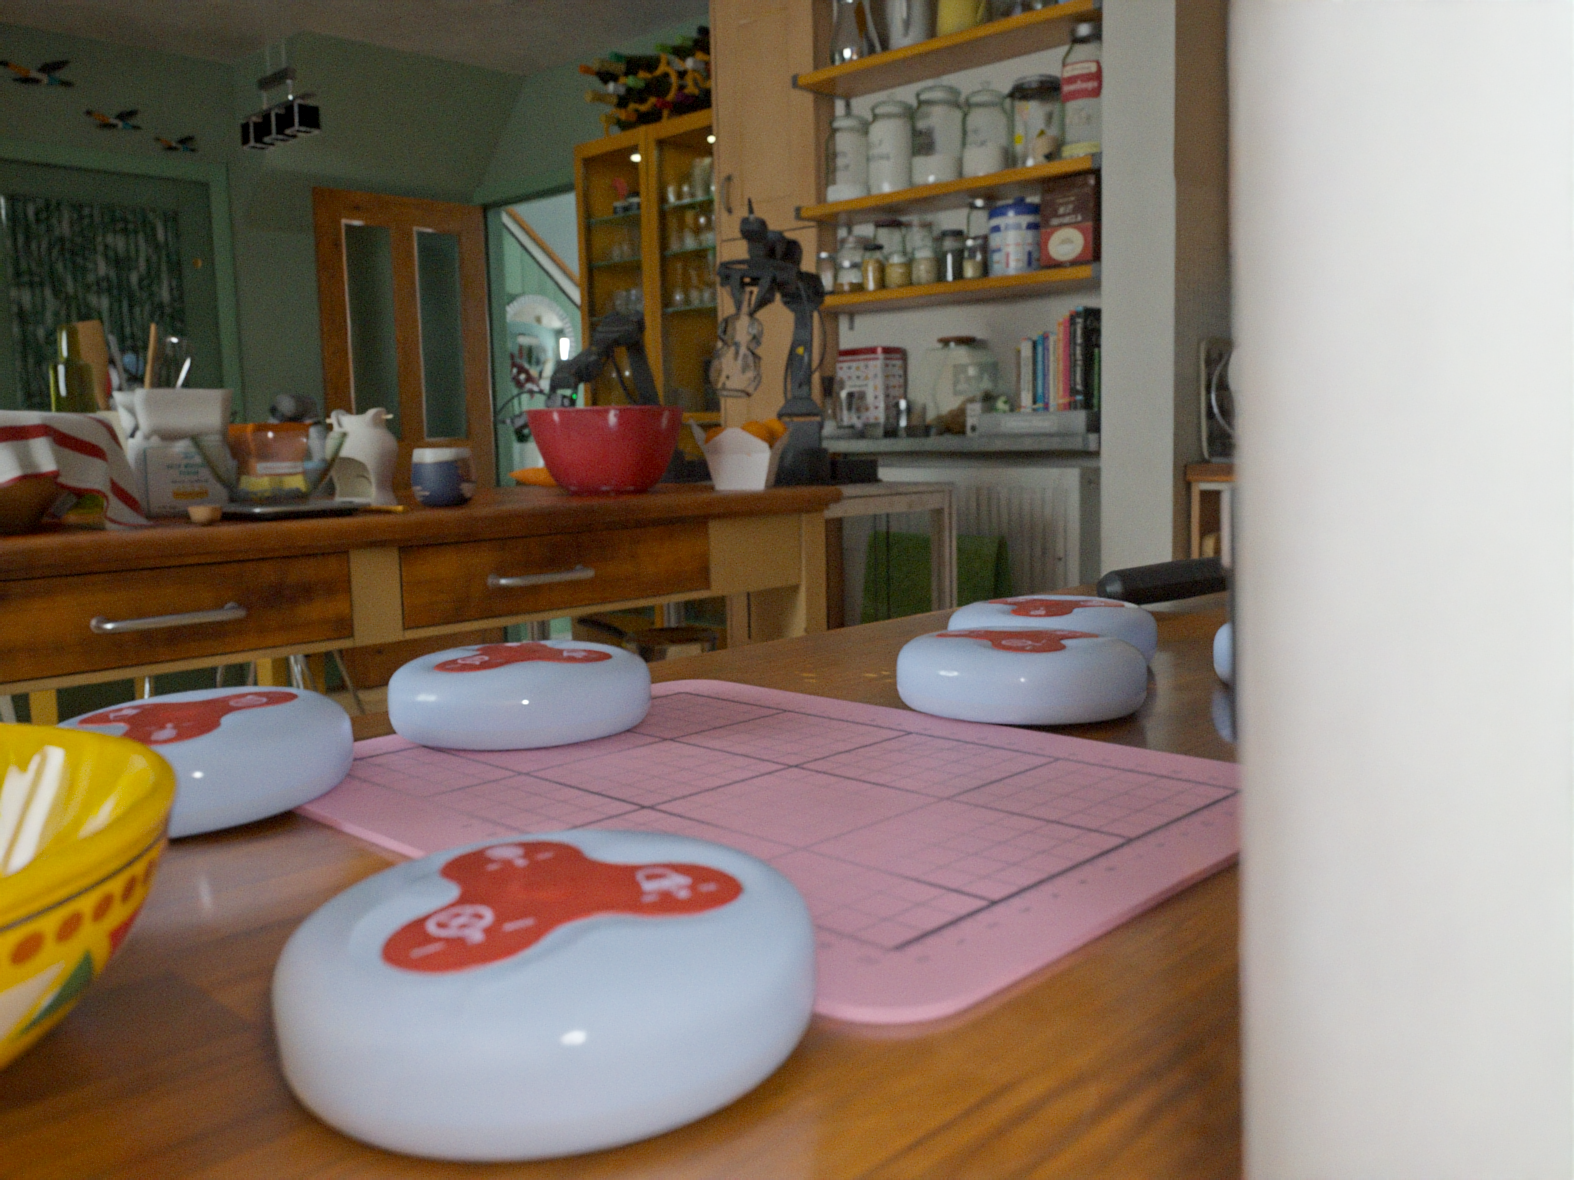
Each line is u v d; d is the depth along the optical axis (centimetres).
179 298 504.8
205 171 508.9
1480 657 7.4
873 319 384.3
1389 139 7.8
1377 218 7.9
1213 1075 18.5
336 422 208.1
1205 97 302.6
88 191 481.4
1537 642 7.1
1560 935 7.1
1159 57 293.8
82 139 478.8
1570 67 6.7
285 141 370.5
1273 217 9.2
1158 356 300.9
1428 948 7.9
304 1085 17.3
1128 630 48.0
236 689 36.0
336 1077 16.7
